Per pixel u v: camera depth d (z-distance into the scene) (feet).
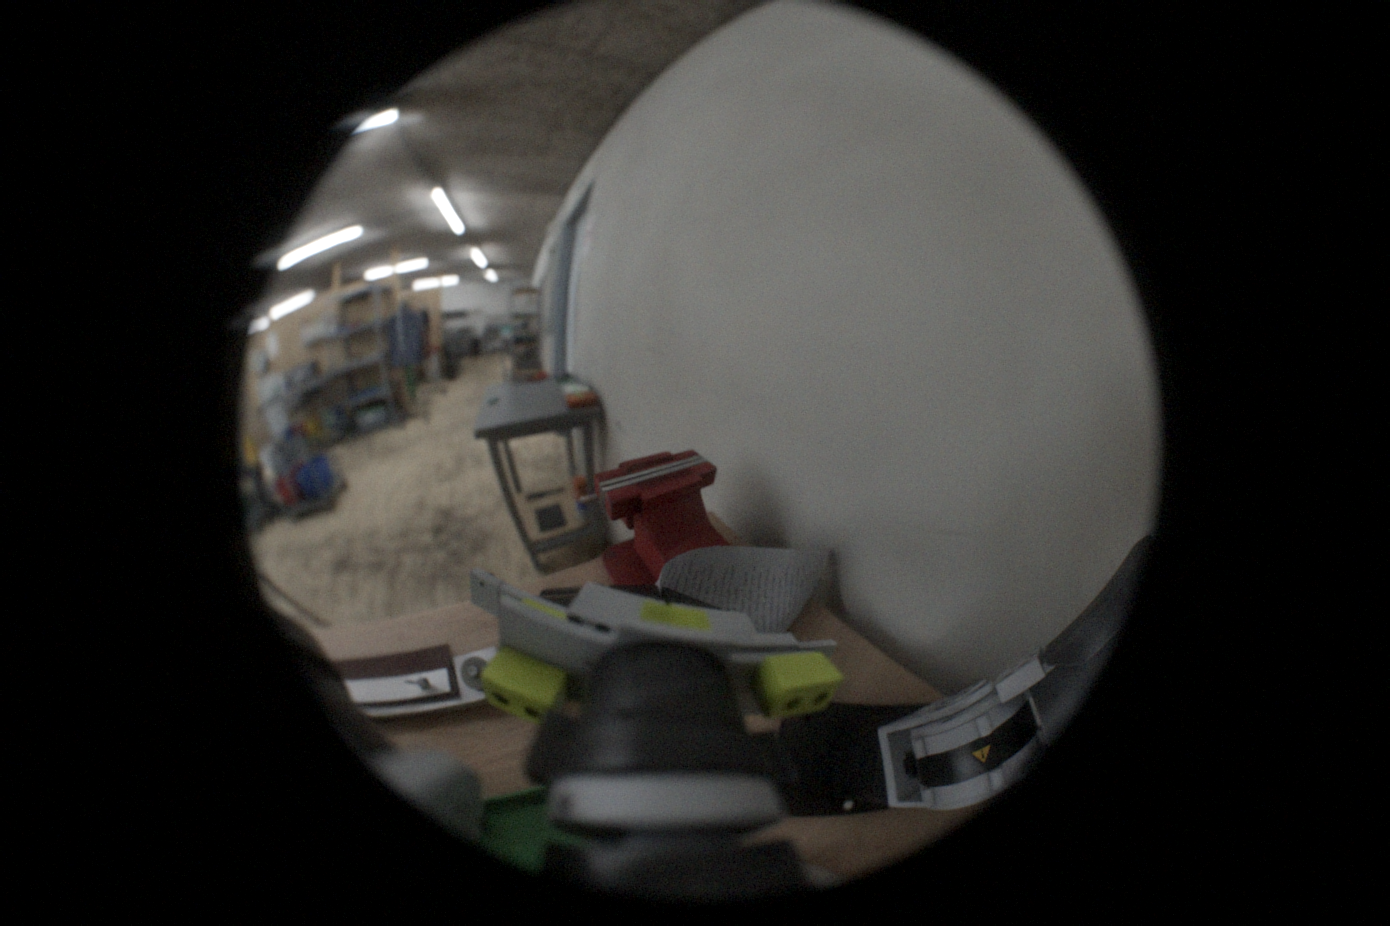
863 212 0.527
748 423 1.208
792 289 0.862
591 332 2.885
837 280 0.710
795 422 1.004
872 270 0.599
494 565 3.052
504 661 0.170
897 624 0.688
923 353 0.556
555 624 0.216
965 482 0.502
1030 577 0.260
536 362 9.188
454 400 8.249
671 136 1.043
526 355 13.453
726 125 0.713
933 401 0.563
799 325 0.886
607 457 3.109
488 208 3.538
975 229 0.261
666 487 0.834
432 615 0.430
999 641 0.290
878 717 0.295
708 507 1.596
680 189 1.162
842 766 0.227
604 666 0.190
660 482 0.853
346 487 2.226
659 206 1.367
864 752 0.220
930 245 0.409
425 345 5.436
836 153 0.462
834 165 0.500
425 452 4.776
